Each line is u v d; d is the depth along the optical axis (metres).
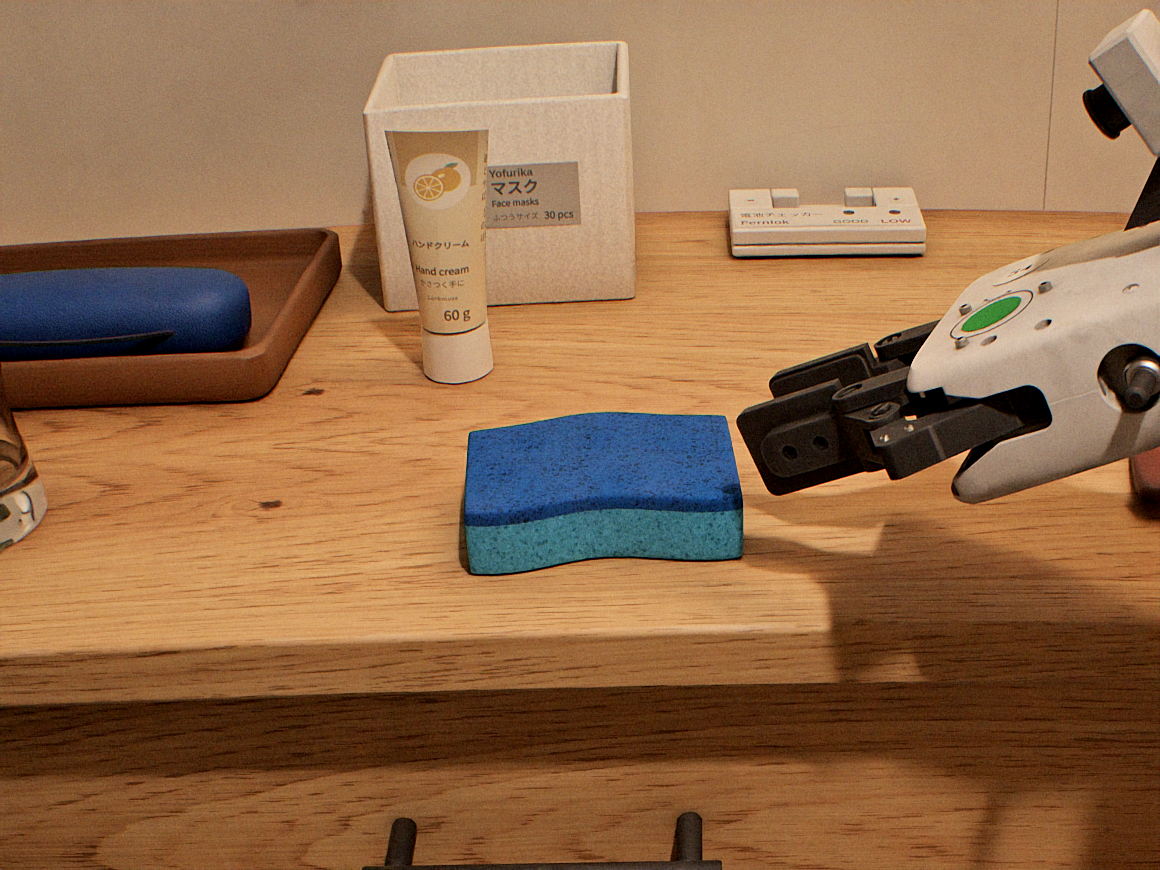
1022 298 0.537
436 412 0.743
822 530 0.662
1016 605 0.622
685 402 0.744
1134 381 0.495
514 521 0.628
